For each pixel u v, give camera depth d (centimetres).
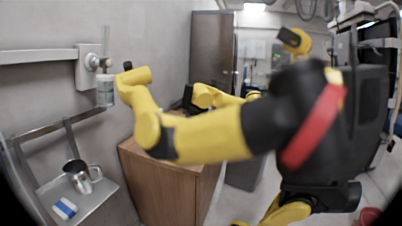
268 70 464.9
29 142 26.8
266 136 17.1
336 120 13.2
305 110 15.1
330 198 24.0
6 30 19.2
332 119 13.3
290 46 33.3
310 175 12.1
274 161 183.0
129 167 73.7
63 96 45.1
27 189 18.1
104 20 64.0
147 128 27.0
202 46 179.7
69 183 33.5
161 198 70.9
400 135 59.3
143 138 26.8
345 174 21.2
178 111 138.4
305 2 317.7
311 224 70.6
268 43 456.8
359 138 20.1
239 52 481.8
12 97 22.9
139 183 73.7
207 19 175.1
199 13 176.6
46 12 34.0
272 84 19.6
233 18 167.7
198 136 22.5
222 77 177.4
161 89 125.9
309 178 12.0
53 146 37.2
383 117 16.6
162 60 124.6
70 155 44.5
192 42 182.3
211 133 21.4
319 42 411.3
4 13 17.0
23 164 19.3
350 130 19.6
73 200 27.1
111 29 69.5
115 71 75.4
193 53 183.3
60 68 43.7
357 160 19.5
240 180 136.7
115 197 65.5
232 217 99.2
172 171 65.4
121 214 65.9
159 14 112.9
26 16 26.1
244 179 134.1
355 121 18.7
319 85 15.3
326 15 125.1
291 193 34.0
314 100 14.9
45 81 37.1
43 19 33.4
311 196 29.4
